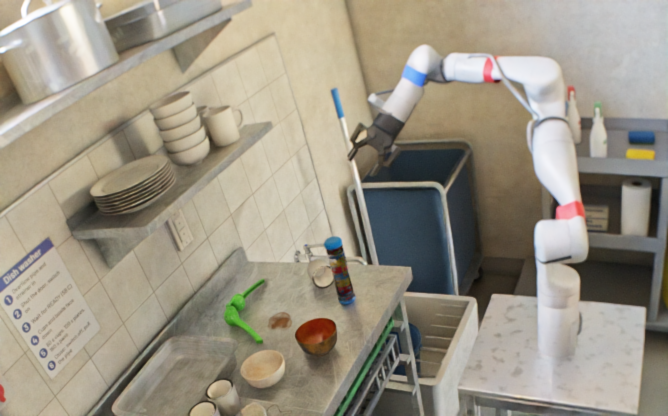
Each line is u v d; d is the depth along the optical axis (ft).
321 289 5.798
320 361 5.007
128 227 4.322
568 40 6.612
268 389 4.952
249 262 6.650
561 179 3.700
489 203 9.065
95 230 4.535
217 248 6.337
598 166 6.256
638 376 3.913
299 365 5.054
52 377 4.814
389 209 8.273
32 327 4.564
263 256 7.078
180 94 4.665
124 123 4.952
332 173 8.189
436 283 8.808
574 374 4.122
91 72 3.619
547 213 7.068
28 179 4.292
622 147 6.567
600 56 6.542
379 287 5.529
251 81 6.289
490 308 4.930
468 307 7.853
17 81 3.617
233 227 6.503
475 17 7.012
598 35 6.360
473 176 8.708
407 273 5.573
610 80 6.699
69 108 4.453
